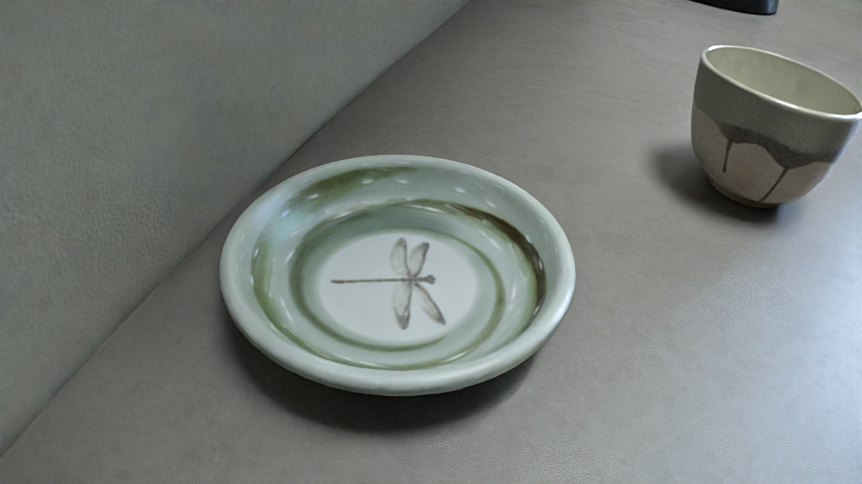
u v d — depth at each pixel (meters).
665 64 0.354
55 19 0.105
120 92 0.131
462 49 0.347
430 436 0.125
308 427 0.125
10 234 0.106
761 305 0.165
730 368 0.144
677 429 0.128
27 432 0.113
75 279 0.129
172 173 0.160
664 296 0.168
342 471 0.117
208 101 0.169
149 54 0.138
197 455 0.116
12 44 0.095
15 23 0.095
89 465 0.110
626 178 0.226
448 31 0.378
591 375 0.142
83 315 0.134
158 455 0.115
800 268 0.182
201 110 0.167
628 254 0.184
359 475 0.116
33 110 0.106
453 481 0.116
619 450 0.123
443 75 0.307
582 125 0.264
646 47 0.382
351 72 0.271
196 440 0.119
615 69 0.336
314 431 0.124
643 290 0.170
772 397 0.135
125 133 0.137
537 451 0.123
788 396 0.135
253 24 0.182
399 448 0.122
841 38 0.514
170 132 0.155
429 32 0.379
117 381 0.130
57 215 0.120
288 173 0.216
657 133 0.263
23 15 0.096
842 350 0.149
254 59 0.188
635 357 0.147
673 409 0.133
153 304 0.154
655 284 0.172
